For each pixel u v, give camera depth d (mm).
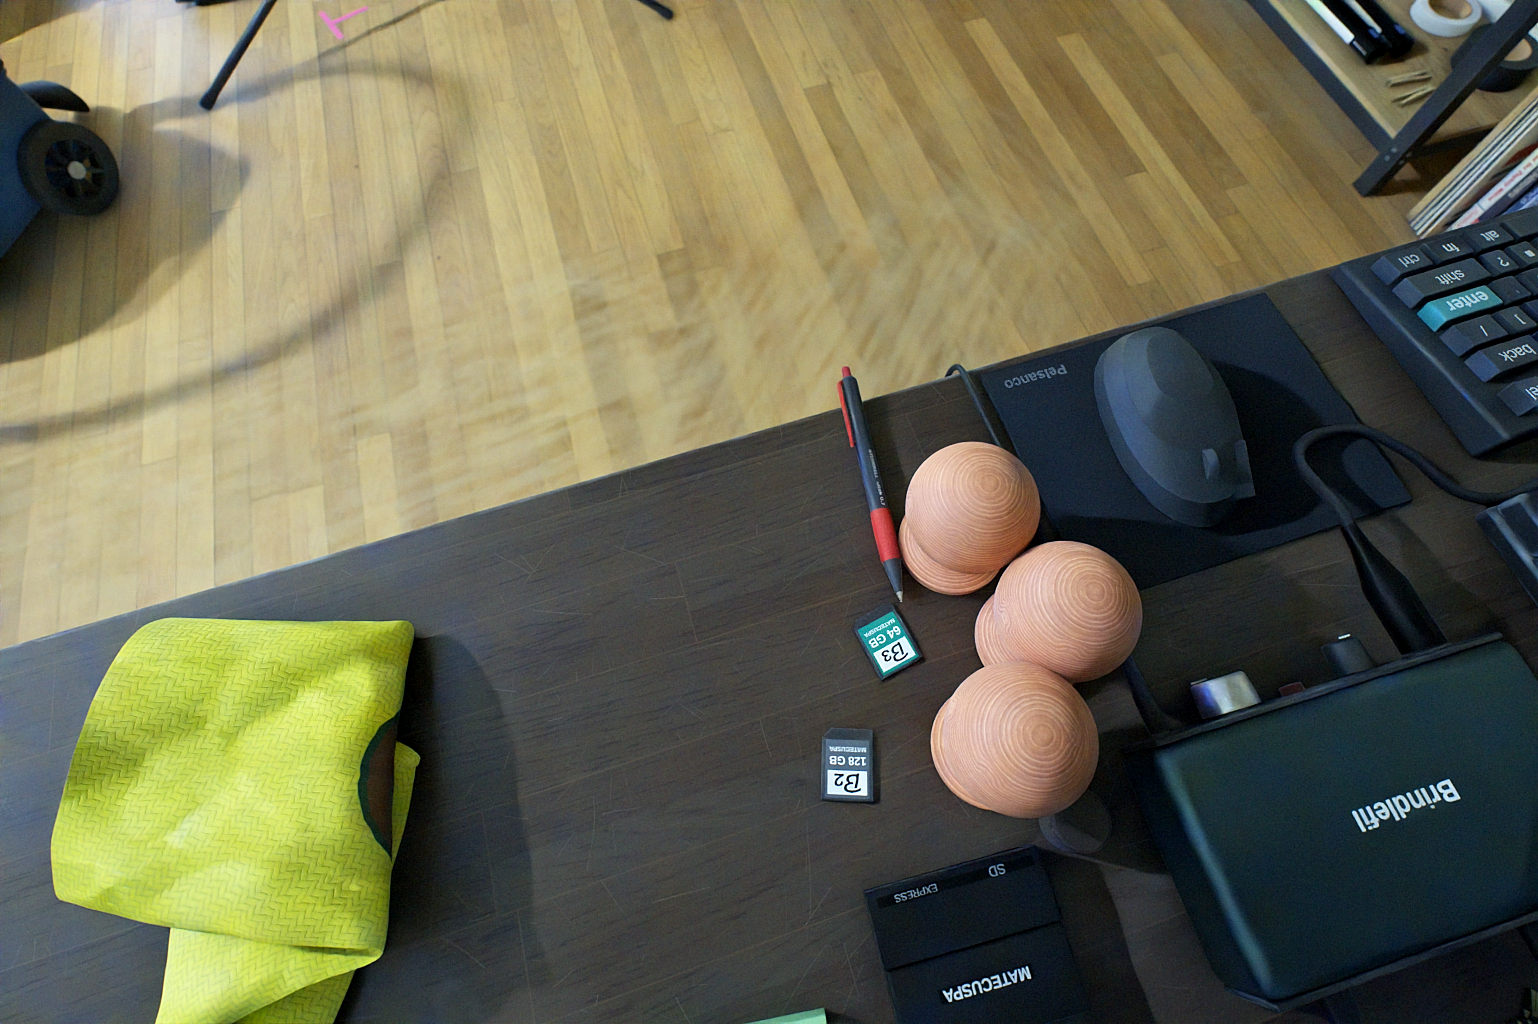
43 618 1149
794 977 326
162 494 1232
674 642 385
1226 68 1611
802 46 1653
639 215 1462
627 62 1638
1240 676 343
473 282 1401
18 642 1135
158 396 1308
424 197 1487
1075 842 328
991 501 326
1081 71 1612
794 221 1452
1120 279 1388
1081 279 1389
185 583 1170
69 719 373
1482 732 318
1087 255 1411
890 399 442
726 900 338
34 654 386
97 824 316
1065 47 1643
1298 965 285
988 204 1464
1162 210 1454
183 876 307
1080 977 312
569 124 1564
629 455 1252
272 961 302
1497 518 392
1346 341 455
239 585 400
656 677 378
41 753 367
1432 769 312
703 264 1412
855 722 368
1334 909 292
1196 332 455
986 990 309
